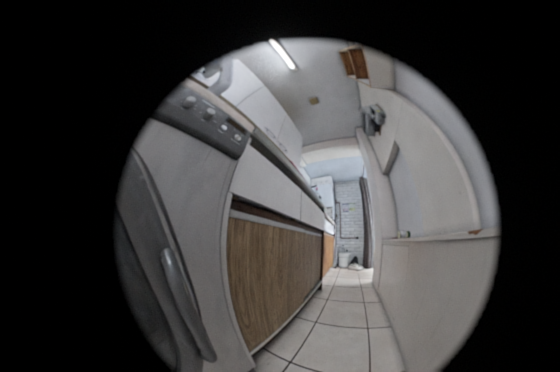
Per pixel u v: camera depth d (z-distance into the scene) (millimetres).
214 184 139
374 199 1092
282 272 428
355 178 2209
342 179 2336
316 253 949
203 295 107
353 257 2193
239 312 208
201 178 112
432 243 203
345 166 1868
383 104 272
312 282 848
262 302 300
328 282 1284
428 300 156
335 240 2351
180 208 84
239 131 148
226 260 208
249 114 382
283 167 465
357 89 392
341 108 760
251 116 404
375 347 237
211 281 130
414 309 215
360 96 479
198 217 117
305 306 733
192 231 107
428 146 160
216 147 120
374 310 562
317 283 982
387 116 334
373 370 111
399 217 779
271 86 411
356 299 786
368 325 422
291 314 466
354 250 2207
